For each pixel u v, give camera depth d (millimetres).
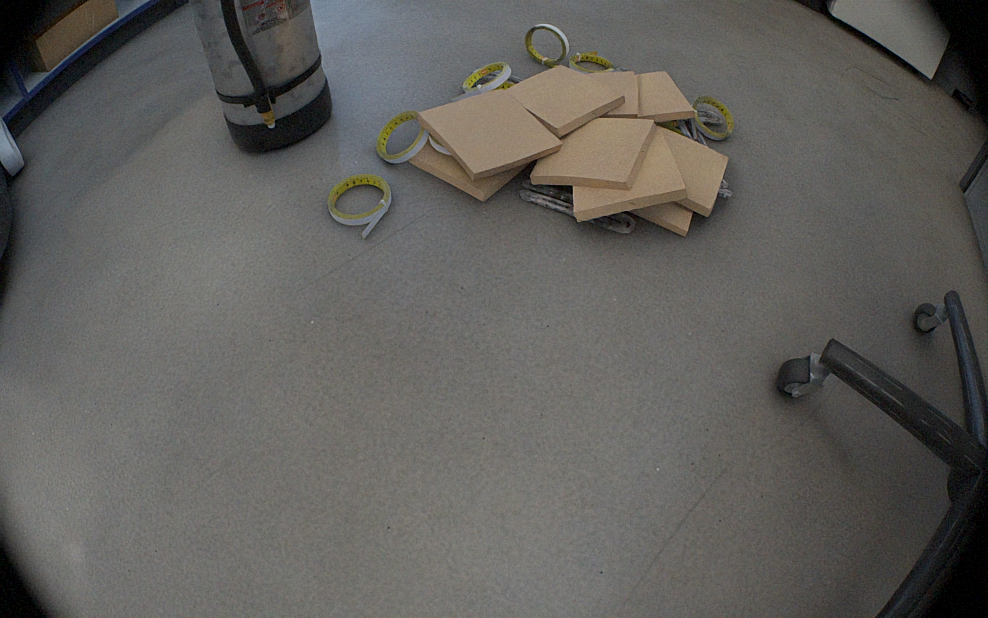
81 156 755
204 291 563
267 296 560
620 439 473
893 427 462
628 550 411
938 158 848
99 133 797
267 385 497
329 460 456
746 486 440
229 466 445
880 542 381
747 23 1110
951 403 471
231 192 660
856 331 543
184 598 358
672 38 969
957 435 316
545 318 549
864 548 381
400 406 490
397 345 528
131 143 757
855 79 1015
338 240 607
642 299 565
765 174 706
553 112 666
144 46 1057
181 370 501
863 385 394
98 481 414
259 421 474
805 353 525
